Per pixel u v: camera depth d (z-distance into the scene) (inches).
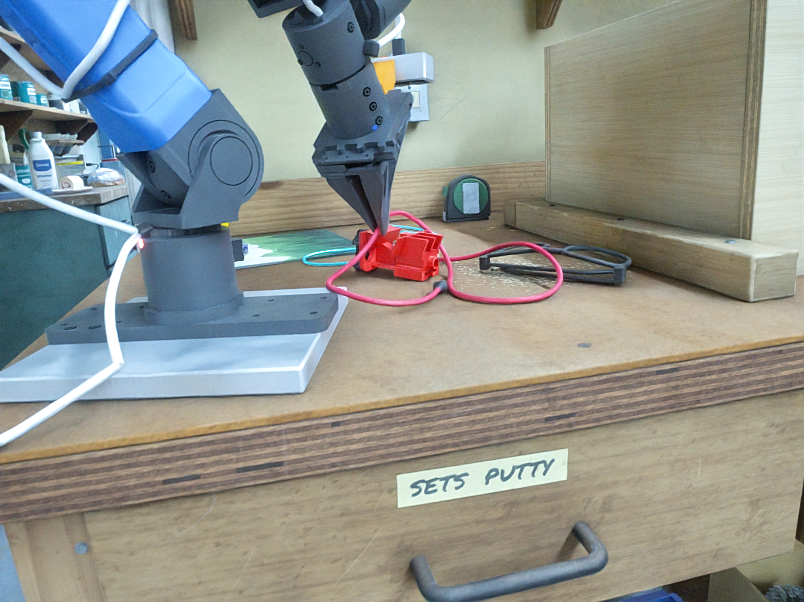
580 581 15.99
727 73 20.05
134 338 15.97
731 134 20.24
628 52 25.32
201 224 15.18
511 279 22.85
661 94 23.58
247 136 16.15
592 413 14.33
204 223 15.23
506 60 42.09
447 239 32.61
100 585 13.08
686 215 23.02
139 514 12.83
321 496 13.67
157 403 13.52
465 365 14.62
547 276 22.37
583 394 14.14
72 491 12.03
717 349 14.70
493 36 41.49
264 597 13.99
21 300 90.36
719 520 16.59
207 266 15.88
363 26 19.79
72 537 13.47
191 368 13.72
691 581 42.02
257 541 13.60
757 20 18.51
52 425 12.69
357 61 19.02
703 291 19.58
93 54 13.02
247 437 12.57
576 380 14.02
